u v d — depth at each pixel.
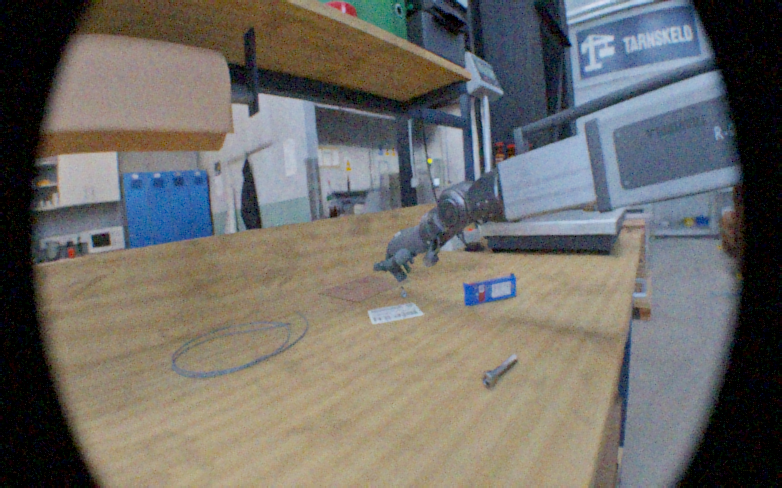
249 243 0.713
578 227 0.884
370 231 1.002
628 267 0.714
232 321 0.673
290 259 0.791
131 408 0.356
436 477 0.239
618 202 0.344
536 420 0.285
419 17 0.806
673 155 0.295
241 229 4.194
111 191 4.022
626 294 0.552
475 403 0.324
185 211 4.646
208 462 0.270
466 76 0.958
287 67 0.751
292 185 3.191
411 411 0.325
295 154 3.095
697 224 5.194
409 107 1.118
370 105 1.010
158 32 0.508
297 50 0.676
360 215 0.971
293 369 0.440
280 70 0.762
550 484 0.215
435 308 0.620
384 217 1.052
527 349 0.419
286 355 0.486
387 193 8.223
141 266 0.550
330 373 0.420
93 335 0.485
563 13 2.339
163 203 4.411
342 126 7.649
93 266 0.490
